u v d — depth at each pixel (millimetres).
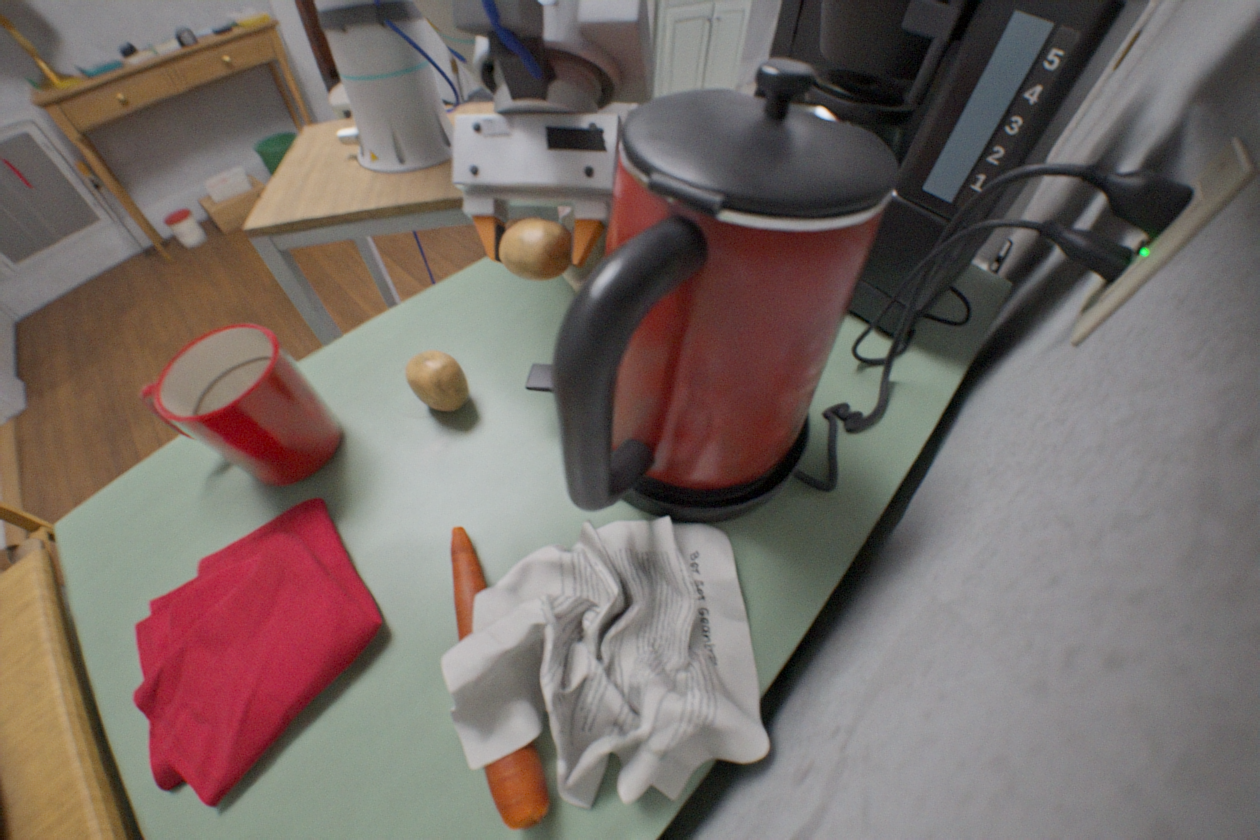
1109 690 82
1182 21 618
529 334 406
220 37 1478
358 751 221
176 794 197
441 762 222
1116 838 59
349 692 237
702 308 184
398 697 238
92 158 1391
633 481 257
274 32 1621
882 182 158
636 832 209
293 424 278
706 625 269
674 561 268
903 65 325
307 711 230
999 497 205
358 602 255
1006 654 122
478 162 274
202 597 245
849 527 311
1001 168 277
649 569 286
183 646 223
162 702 212
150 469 309
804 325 191
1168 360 139
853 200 151
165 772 194
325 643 231
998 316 589
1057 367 246
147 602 254
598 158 266
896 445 353
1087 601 106
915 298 326
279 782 208
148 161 1738
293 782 209
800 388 231
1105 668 86
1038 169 221
